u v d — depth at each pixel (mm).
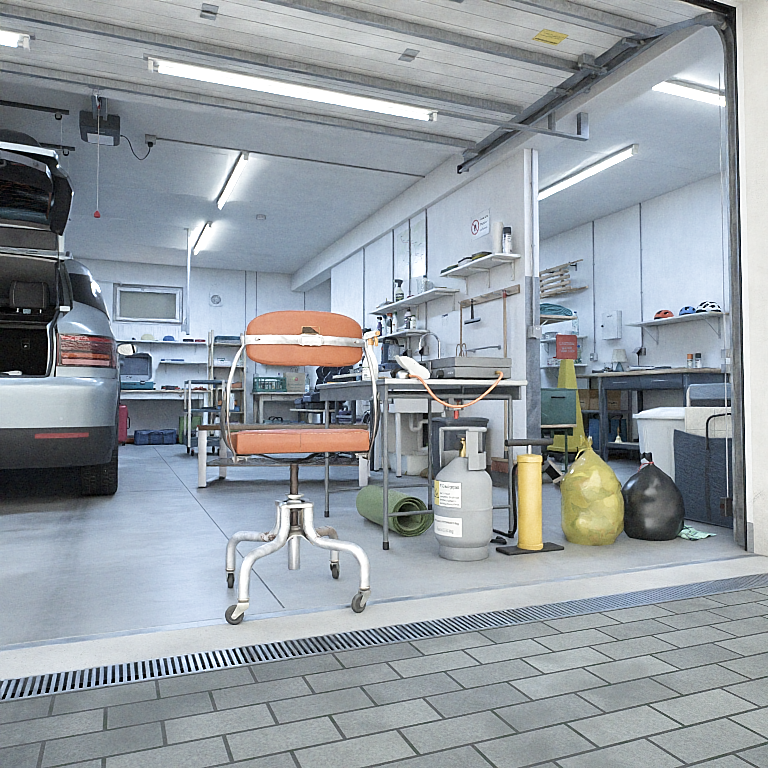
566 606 1954
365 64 3539
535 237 4730
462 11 3062
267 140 5281
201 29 3204
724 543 2821
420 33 3162
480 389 3240
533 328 4622
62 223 3850
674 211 6519
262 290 10611
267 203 6957
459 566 2432
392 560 2525
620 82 3747
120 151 5508
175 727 1227
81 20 3109
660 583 2200
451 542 2514
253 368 10513
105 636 1703
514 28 3198
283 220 7605
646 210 6866
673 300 6516
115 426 3988
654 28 3047
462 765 1098
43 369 4295
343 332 1891
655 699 1341
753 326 2654
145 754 1133
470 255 5416
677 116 4840
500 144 4529
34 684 1456
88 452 3673
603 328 7340
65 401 3556
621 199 6824
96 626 1781
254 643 1656
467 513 2499
